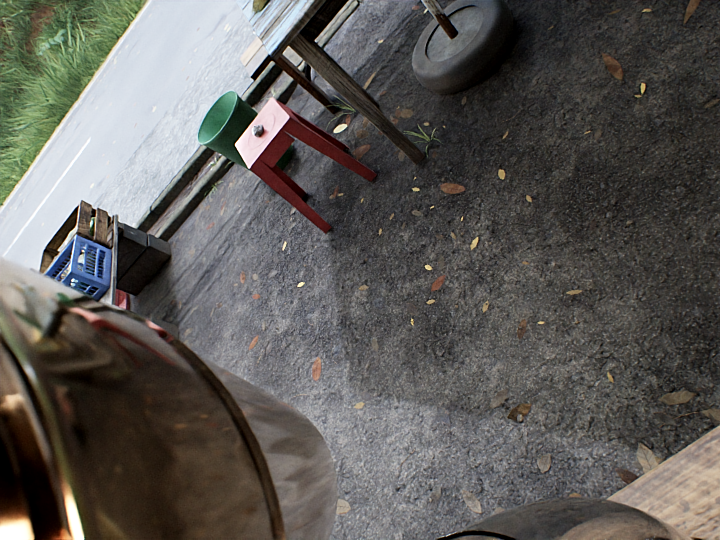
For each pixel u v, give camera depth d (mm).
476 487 1259
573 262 1337
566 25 1711
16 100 9498
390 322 1681
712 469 264
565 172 1470
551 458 1171
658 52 1430
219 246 2738
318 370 1813
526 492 1176
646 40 1474
